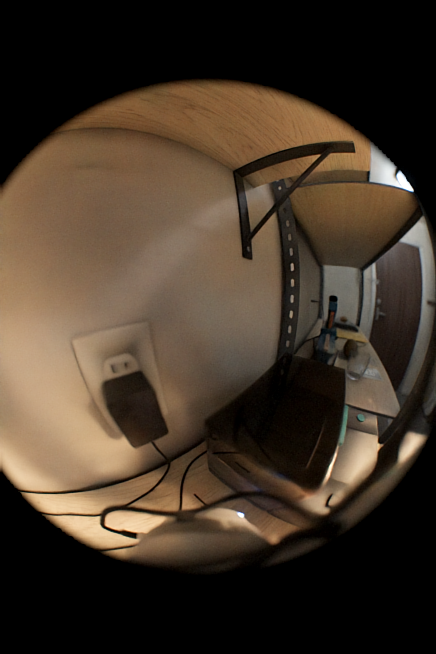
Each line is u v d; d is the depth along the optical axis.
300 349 0.528
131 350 0.109
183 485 0.113
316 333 0.708
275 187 0.216
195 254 0.137
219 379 0.202
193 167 0.101
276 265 0.271
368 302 0.950
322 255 0.671
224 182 0.137
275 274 0.272
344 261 0.639
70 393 0.075
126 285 0.100
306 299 0.560
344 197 0.126
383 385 0.169
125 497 0.072
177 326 0.140
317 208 0.231
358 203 0.111
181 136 0.060
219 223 0.149
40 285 0.051
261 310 0.249
